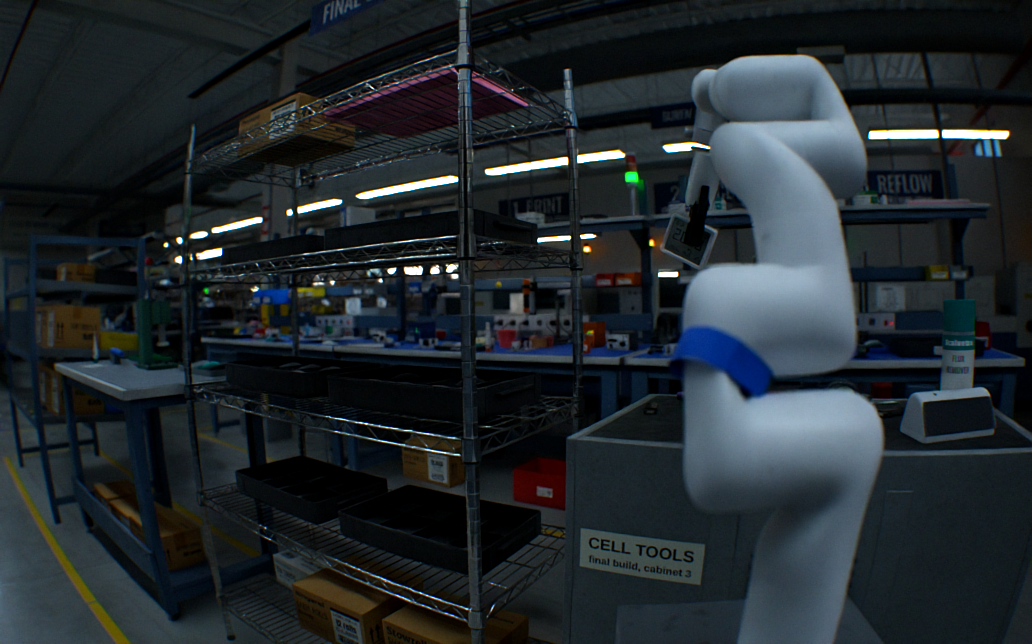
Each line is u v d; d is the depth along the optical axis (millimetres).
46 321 2383
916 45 3303
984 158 4221
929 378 1715
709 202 907
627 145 11877
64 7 3082
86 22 4546
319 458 3931
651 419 937
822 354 390
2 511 2057
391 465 3810
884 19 3348
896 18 3284
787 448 361
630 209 6670
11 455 3044
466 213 917
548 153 10373
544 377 3991
